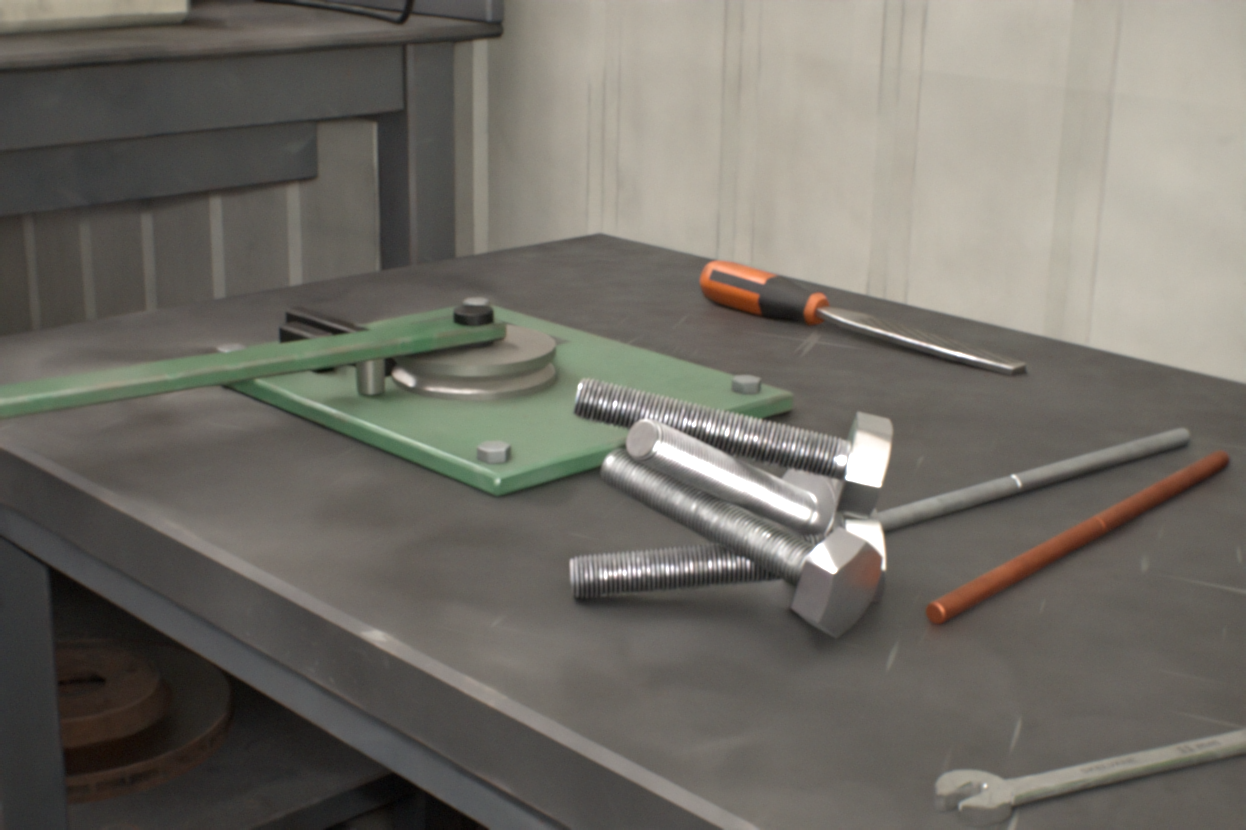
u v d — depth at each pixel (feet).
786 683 2.272
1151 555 2.712
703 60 4.620
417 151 5.056
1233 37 3.575
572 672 2.291
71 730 5.476
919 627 2.444
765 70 4.475
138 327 3.872
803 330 3.950
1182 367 3.797
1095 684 2.285
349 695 2.462
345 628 2.437
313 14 5.189
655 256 4.641
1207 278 3.716
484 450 2.936
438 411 3.204
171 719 5.649
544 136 5.120
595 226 5.063
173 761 5.515
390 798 5.574
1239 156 3.614
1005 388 3.548
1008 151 4.006
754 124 4.575
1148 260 3.807
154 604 3.083
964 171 4.102
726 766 2.063
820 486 2.621
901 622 2.459
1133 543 2.758
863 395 3.485
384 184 5.165
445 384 3.279
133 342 3.756
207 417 3.277
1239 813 1.982
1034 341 3.896
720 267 4.106
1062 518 2.856
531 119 5.147
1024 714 2.202
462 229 5.474
